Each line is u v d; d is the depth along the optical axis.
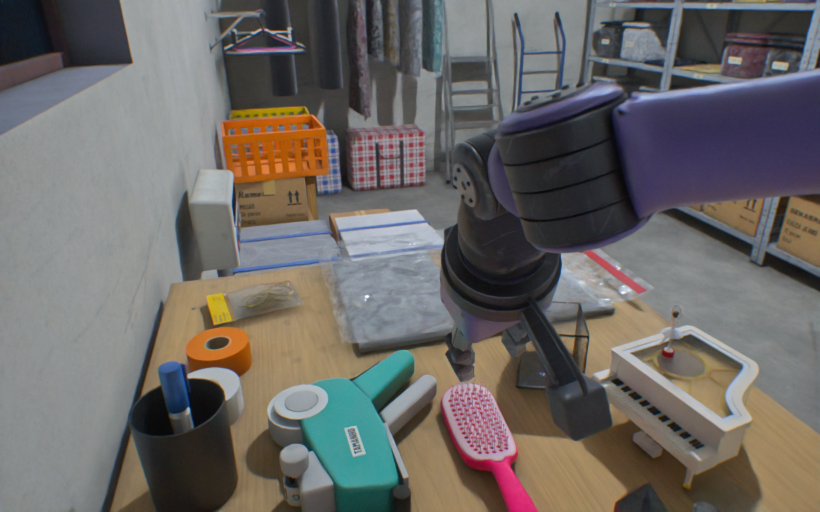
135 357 0.717
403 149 4.088
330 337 0.771
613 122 0.185
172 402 0.481
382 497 0.490
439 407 0.636
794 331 2.348
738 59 2.931
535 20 4.349
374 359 0.722
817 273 2.604
